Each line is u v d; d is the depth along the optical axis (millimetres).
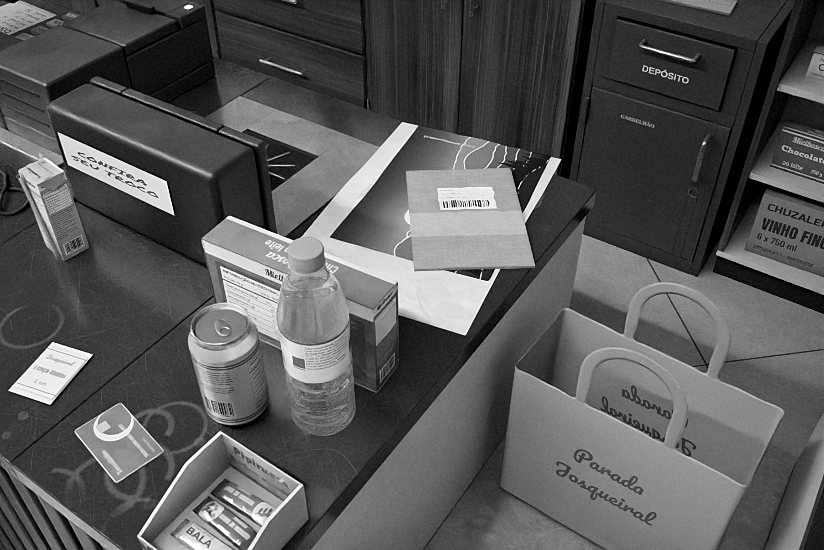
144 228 1026
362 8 2485
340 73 2681
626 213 2365
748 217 2378
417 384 850
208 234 844
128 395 838
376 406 828
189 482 721
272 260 813
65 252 993
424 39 2407
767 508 1095
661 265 2395
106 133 952
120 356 879
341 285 785
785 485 1123
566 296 1197
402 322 919
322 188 1113
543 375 1083
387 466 829
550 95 2268
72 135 998
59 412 820
